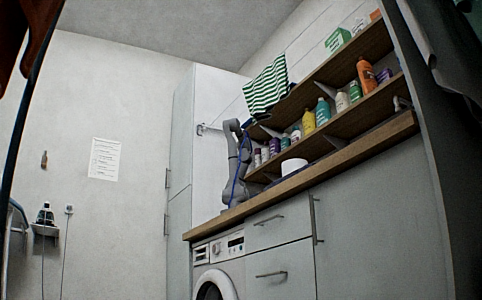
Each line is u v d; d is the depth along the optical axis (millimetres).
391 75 1425
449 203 669
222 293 1433
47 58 2355
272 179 2149
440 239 661
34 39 296
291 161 1590
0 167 1927
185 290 1889
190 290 1848
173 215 2268
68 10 2309
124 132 2468
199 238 1878
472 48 913
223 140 2328
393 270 760
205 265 1756
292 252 1128
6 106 2075
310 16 2267
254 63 2904
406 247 741
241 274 1420
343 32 1722
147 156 2490
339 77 1797
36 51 367
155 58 2839
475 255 667
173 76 2858
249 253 1367
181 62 2953
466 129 877
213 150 2262
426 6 805
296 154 1917
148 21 2527
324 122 1777
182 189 2190
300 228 1116
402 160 802
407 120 757
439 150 725
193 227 1914
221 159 2266
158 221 2351
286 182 1160
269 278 1213
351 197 941
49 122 2208
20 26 329
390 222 802
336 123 1602
